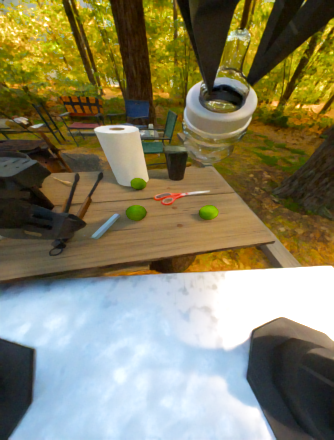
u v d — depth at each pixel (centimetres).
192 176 65.3
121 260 32.5
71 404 23.1
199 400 24.0
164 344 29.0
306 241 127.0
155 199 49.4
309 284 39.6
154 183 59.0
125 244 35.8
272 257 107.3
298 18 7.7
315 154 142.7
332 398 20.2
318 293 37.9
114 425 21.8
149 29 538.5
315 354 23.7
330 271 42.9
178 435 21.5
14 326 30.0
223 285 38.3
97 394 23.9
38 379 24.9
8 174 17.6
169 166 55.6
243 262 108.4
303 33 8.2
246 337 30.4
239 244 37.4
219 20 6.5
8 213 18.5
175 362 27.2
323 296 37.4
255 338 29.7
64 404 23.1
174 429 21.8
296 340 28.4
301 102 745.3
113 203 47.9
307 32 8.2
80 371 25.8
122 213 44.4
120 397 23.8
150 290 36.5
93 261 32.0
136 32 268.0
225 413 23.1
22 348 27.1
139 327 30.8
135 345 28.7
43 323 30.6
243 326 31.8
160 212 45.5
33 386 24.3
